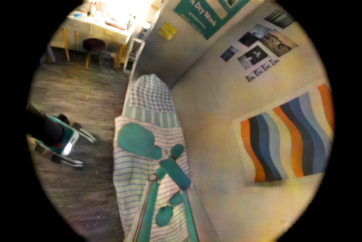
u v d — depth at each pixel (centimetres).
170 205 9.5
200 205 5.2
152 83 55.6
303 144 14.9
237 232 22.0
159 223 8.3
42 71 47.1
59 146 35.0
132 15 78.1
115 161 28.0
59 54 66.3
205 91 51.0
